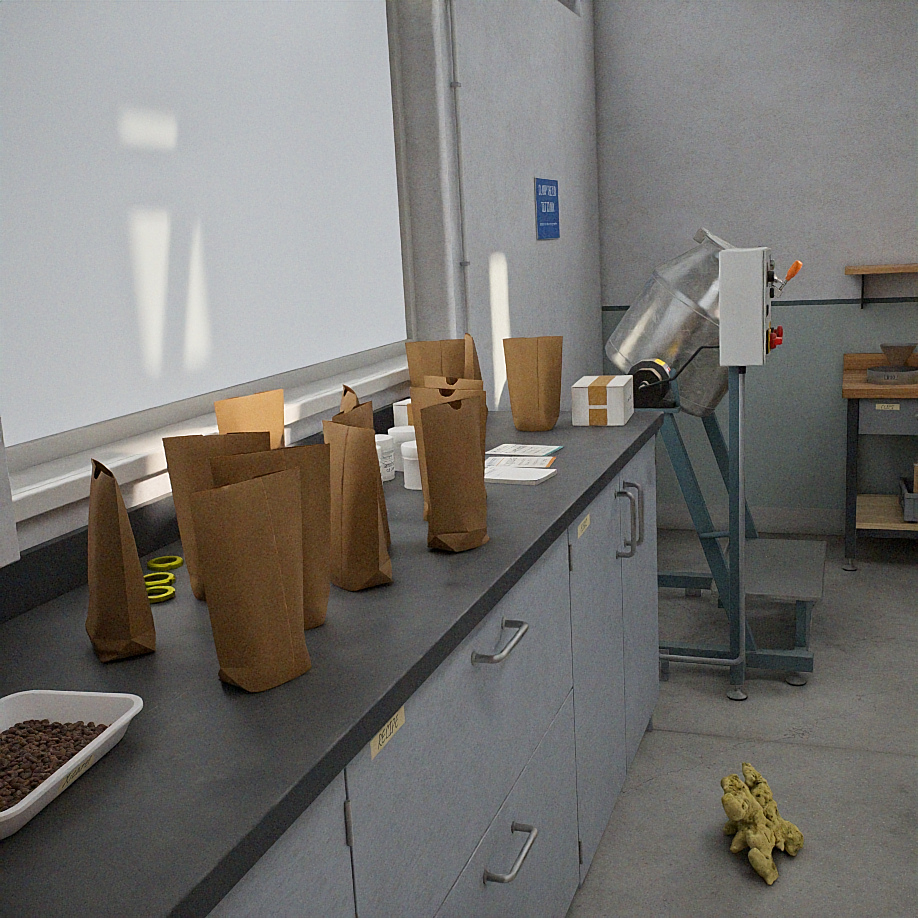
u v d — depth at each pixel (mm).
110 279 1899
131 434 1930
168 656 1300
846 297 4614
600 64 4754
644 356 3420
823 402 4732
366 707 1127
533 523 1812
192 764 1022
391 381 2661
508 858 1682
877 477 4721
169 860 862
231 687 1198
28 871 857
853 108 4457
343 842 1126
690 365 3381
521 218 3751
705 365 3383
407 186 3100
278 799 949
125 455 1745
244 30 2300
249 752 1040
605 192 4860
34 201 1720
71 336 1807
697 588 4070
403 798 1277
